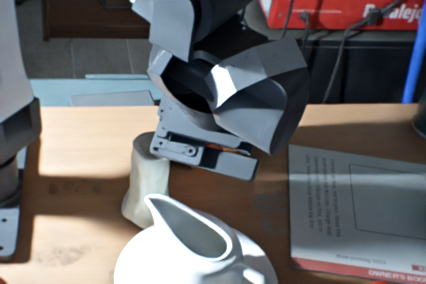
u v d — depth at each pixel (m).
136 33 2.743
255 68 0.549
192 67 0.580
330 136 1.073
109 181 0.947
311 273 0.891
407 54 1.821
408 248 0.937
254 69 0.549
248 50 0.551
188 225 0.830
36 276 0.829
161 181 0.859
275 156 1.026
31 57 2.595
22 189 0.915
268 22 1.716
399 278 0.901
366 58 1.804
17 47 0.753
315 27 1.736
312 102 1.871
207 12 0.527
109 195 0.930
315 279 0.885
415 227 0.965
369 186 1.006
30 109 0.800
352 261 0.909
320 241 0.924
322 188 0.990
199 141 0.701
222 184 0.973
